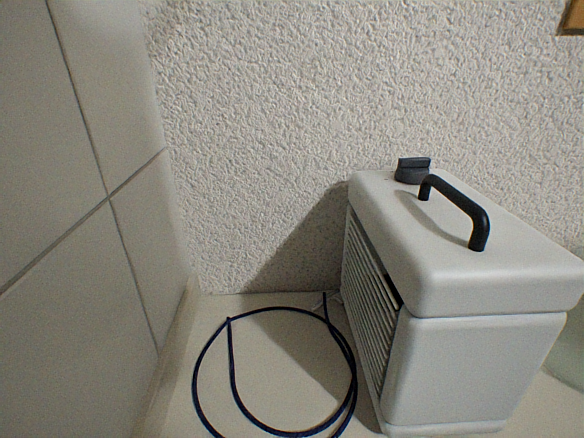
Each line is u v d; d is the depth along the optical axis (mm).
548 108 391
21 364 162
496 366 252
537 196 451
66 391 195
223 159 405
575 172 435
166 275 376
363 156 411
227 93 367
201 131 386
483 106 387
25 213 168
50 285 184
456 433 299
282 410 339
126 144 285
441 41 350
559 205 459
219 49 345
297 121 386
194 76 357
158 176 361
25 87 171
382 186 343
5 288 156
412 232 253
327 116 384
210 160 405
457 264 214
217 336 431
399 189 334
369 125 392
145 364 309
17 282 162
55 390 186
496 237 244
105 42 255
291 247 475
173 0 322
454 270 211
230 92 366
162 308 359
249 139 394
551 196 452
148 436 288
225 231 456
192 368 387
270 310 473
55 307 188
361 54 353
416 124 394
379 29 342
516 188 443
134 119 304
